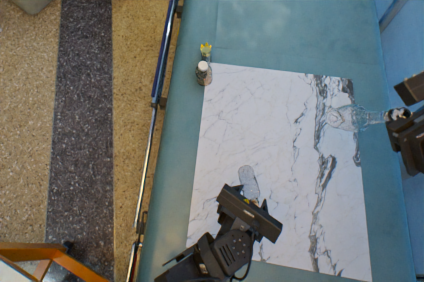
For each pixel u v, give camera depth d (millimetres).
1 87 1986
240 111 1093
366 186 967
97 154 1767
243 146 1040
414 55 1337
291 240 915
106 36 2107
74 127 1844
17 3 2175
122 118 1851
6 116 1899
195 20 1271
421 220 1194
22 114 1898
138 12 2178
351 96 1093
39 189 1703
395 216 928
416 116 565
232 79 1147
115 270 1518
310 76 1135
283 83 1129
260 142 1043
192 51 1209
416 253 1207
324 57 1166
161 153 1058
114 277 1506
